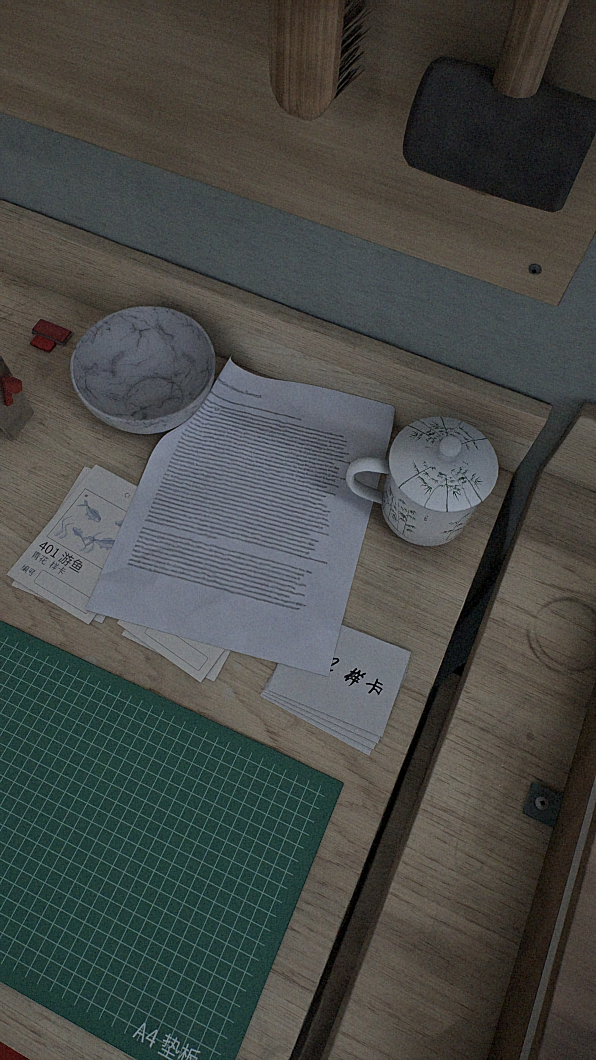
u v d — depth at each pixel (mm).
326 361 632
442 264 490
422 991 462
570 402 571
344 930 1189
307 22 326
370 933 486
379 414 658
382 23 371
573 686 549
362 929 1050
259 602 592
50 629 583
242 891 500
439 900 485
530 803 507
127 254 641
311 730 551
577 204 409
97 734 545
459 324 552
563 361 537
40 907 494
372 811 527
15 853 509
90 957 482
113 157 563
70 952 483
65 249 663
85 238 649
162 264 636
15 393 610
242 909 495
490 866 494
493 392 581
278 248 568
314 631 580
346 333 606
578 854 443
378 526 627
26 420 666
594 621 572
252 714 556
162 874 504
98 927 490
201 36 423
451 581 606
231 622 585
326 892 504
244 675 569
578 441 574
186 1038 463
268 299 628
